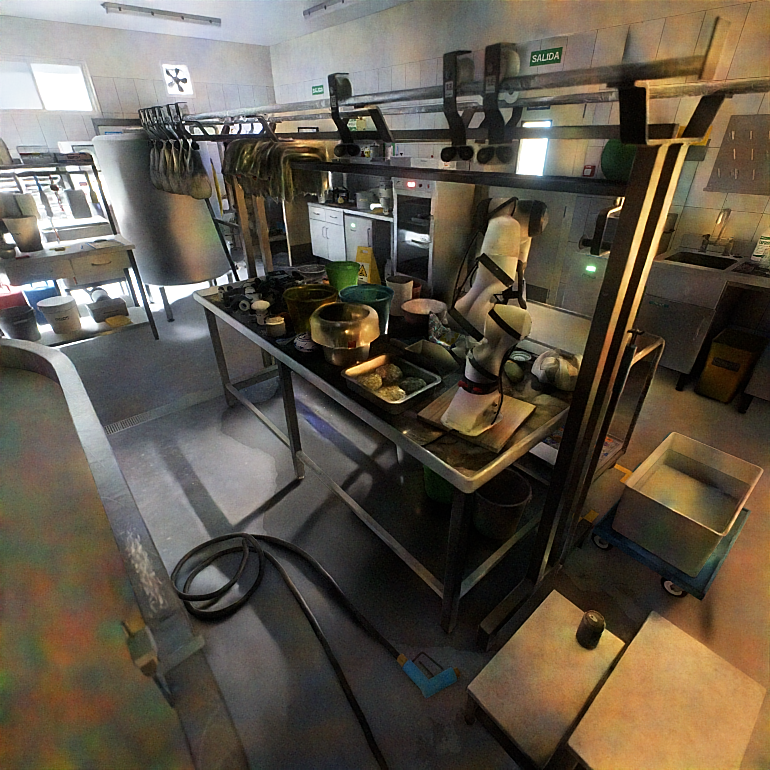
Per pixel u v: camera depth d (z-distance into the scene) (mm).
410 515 2163
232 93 6470
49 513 1200
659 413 2921
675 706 1059
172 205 3988
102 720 772
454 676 1483
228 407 3045
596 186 1032
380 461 2523
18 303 4017
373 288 2155
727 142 2921
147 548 949
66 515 1193
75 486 1292
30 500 1244
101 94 5513
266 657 1581
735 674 1120
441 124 4647
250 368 3554
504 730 1209
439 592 1578
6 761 722
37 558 1071
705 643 1607
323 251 6065
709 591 1788
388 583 1836
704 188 3059
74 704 794
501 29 3825
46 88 5249
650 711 1051
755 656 1565
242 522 2136
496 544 2005
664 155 931
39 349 1855
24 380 1864
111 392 3242
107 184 3977
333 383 1680
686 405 3003
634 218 982
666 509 1648
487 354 1297
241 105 6612
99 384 3350
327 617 1710
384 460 2531
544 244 4205
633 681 1108
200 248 4294
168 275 4268
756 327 3153
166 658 745
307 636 1646
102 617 938
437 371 1700
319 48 5707
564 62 3530
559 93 3638
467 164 4567
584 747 990
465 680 1507
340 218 5489
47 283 4120
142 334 4193
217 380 3384
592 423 1384
